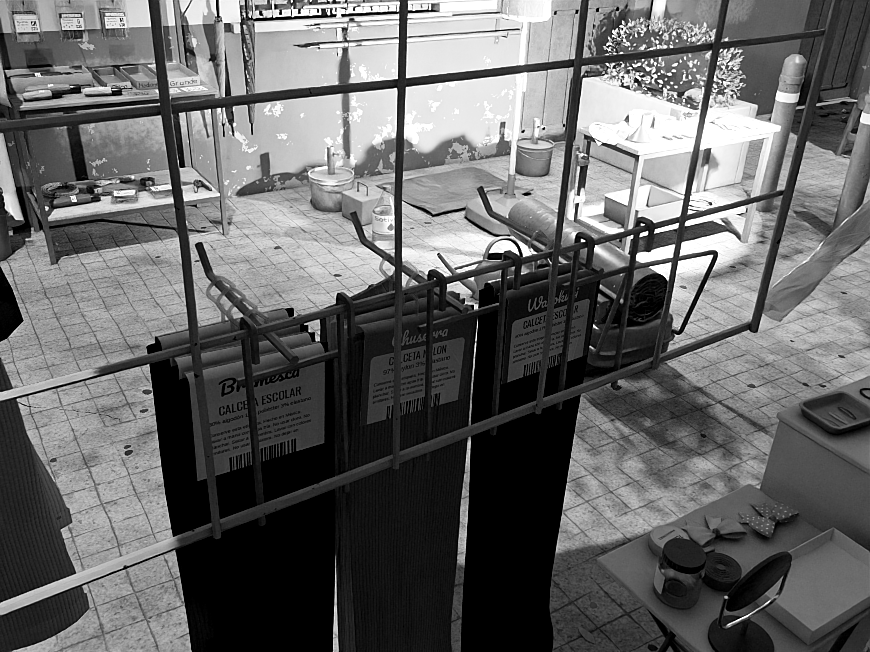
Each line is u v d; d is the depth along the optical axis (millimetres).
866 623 1751
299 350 456
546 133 6277
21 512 533
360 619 580
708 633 1498
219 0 4588
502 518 615
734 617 1529
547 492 633
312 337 482
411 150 5633
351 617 596
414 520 565
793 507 1843
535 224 3695
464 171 5687
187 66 4649
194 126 4811
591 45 6132
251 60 4622
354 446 508
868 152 4550
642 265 2966
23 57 4227
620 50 5780
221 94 4681
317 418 479
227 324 477
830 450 1721
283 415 465
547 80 6060
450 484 570
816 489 1780
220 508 471
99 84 4229
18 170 4437
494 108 5836
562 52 6031
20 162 4356
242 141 4996
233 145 4978
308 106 5117
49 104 3862
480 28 5505
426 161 5733
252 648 533
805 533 1746
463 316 451
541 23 5831
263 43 4811
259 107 4960
